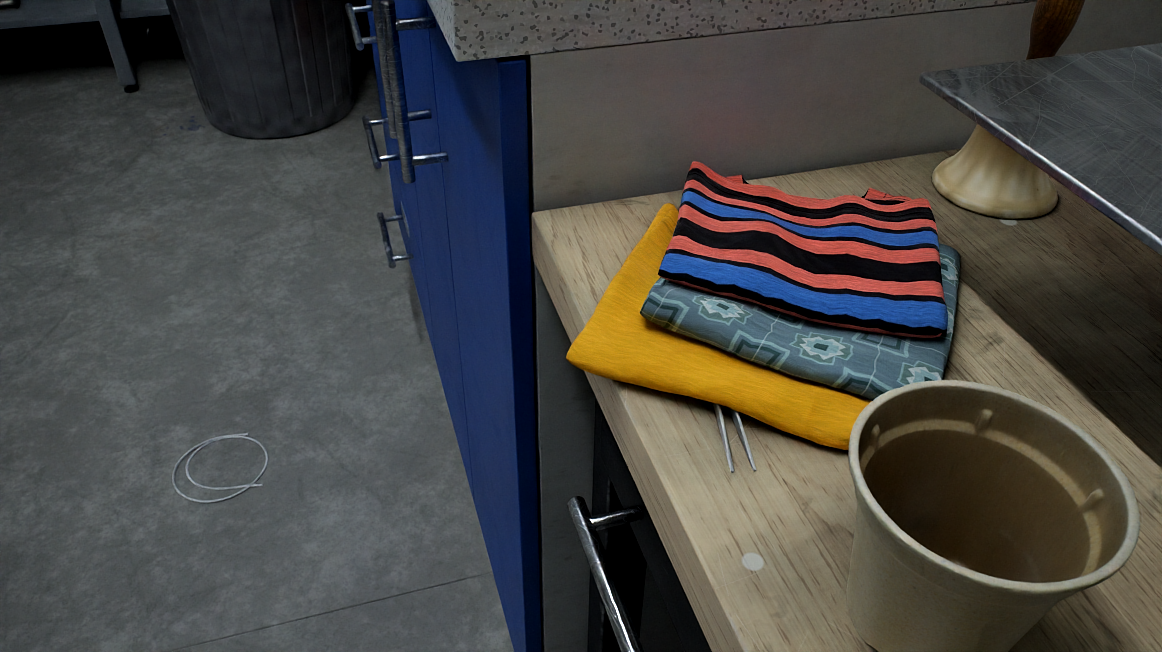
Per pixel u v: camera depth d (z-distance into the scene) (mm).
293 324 1694
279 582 1254
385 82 872
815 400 434
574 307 520
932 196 615
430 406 1530
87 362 1602
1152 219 363
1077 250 567
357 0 3034
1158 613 364
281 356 1623
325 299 1755
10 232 1919
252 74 2137
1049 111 438
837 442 424
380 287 1788
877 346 463
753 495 408
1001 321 510
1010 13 622
